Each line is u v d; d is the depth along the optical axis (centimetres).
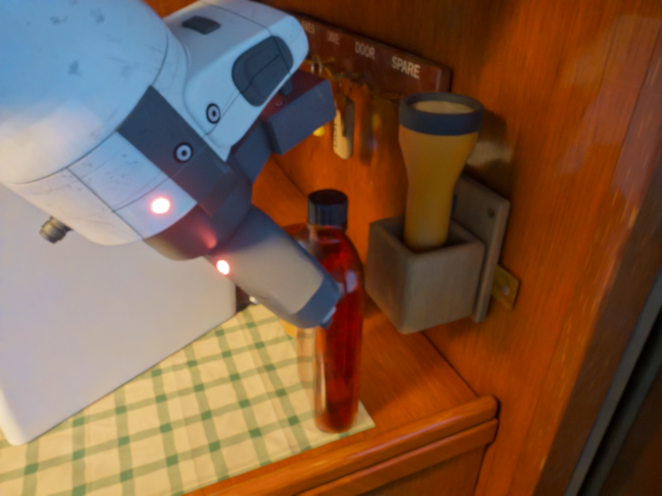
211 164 20.0
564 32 32.1
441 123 34.6
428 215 39.7
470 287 42.6
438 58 44.7
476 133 36.5
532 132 36.2
